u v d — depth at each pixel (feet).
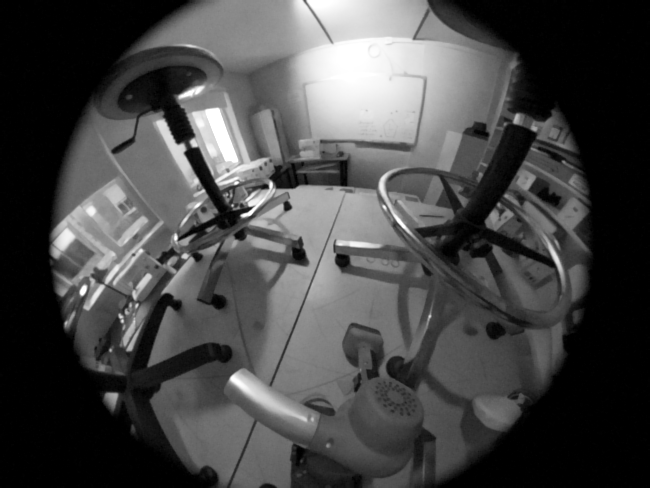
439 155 4.877
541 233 0.322
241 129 5.328
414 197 3.777
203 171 0.985
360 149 6.288
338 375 0.733
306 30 1.901
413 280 1.178
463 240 0.649
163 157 2.627
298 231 1.874
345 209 2.127
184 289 1.325
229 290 1.308
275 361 0.826
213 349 0.692
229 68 3.017
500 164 0.323
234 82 3.749
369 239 1.631
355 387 0.380
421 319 0.736
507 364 0.380
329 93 4.485
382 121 4.815
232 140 5.597
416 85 3.125
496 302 0.219
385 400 0.238
